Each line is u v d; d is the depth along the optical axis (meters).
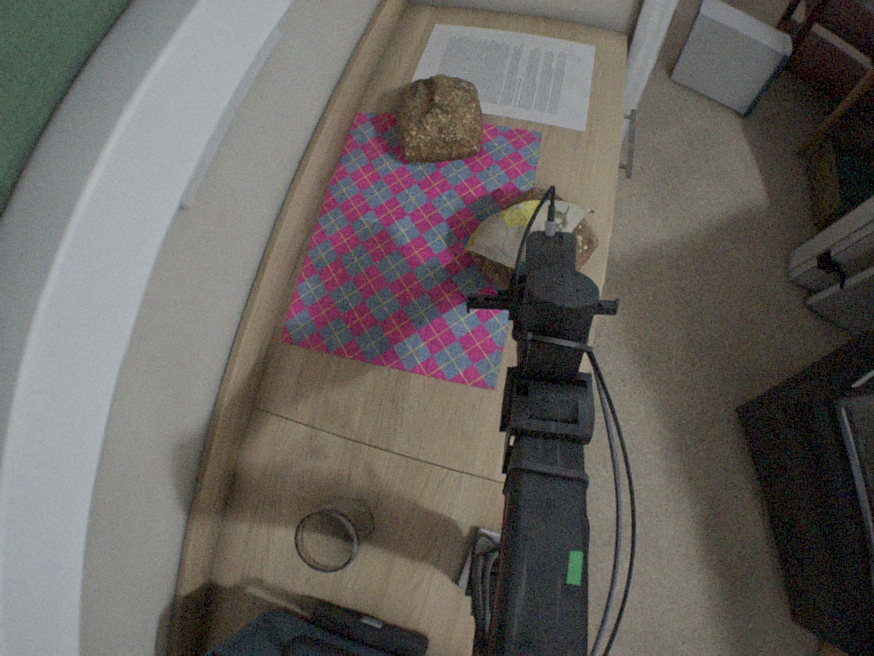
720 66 1.464
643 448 1.381
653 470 1.359
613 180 0.660
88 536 0.353
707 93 1.641
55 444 0.055
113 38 0.063
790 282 1.431
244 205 0.541
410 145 0.658
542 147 0.688
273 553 0.589
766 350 1.390
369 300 0.660
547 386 0.335
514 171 0.681
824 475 0.850
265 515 0.605
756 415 1.146
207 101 0.073
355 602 0.560
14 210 0.056
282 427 0.633
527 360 0.353
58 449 0.055
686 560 1.264
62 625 0.053
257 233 0.588
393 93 0.752
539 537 0.233
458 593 0.548
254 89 0.484
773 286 1.438
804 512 0.956
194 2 0.061
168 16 0.061
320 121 0.659
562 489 0.261
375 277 0.667
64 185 0.054
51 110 0.057
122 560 0.407
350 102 0.714
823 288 1.356
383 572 0.567
